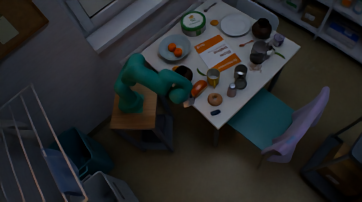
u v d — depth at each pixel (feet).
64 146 5.875
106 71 5.590
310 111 3.432
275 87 6.495
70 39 4.315
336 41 6.302
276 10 7.478
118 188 5.031
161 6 5.365
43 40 3.944
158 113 6.994
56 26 3.941
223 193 5.435
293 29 7.347
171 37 5.073
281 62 4.274
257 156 5.677
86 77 5.271
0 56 3.530
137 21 4.996
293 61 6.762
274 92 6.427
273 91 6.450
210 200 5.426
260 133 4.584
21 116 4.701
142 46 5.624
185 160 6.083
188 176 5.853
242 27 4.912
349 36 5.914
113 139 6.914
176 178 5.900
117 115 4.479
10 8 3.175
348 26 6.082
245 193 5.306
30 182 4.323
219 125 3.959
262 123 4.677
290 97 6.228
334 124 5.527
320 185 4.648
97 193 5.604
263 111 4.800
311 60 6.621
